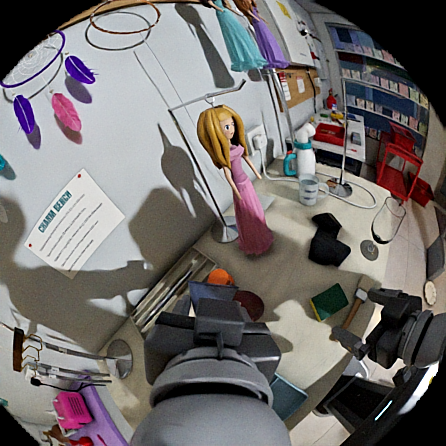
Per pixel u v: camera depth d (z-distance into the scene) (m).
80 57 0.082
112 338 0.435
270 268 0.395
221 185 0.512
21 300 0.187
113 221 0.323
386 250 0.262
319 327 0.266
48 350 0.259
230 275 0.409
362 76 0.466
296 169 0.510
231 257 0.458
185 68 0.238
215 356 0.073
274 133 0.583
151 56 0.174
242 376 0.056
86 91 0.148
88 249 0.302
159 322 0.112
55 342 0.280
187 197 0.443
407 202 0.840
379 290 0.159
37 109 0.095
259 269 0.405
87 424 0.210
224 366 0.061
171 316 0.124
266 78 0.393
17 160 0.114
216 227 0.533
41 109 0.102
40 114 0.107
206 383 0.058
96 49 0.090
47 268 0.237
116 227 0.337
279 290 0.354
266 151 0.598
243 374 0.057
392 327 0.083
